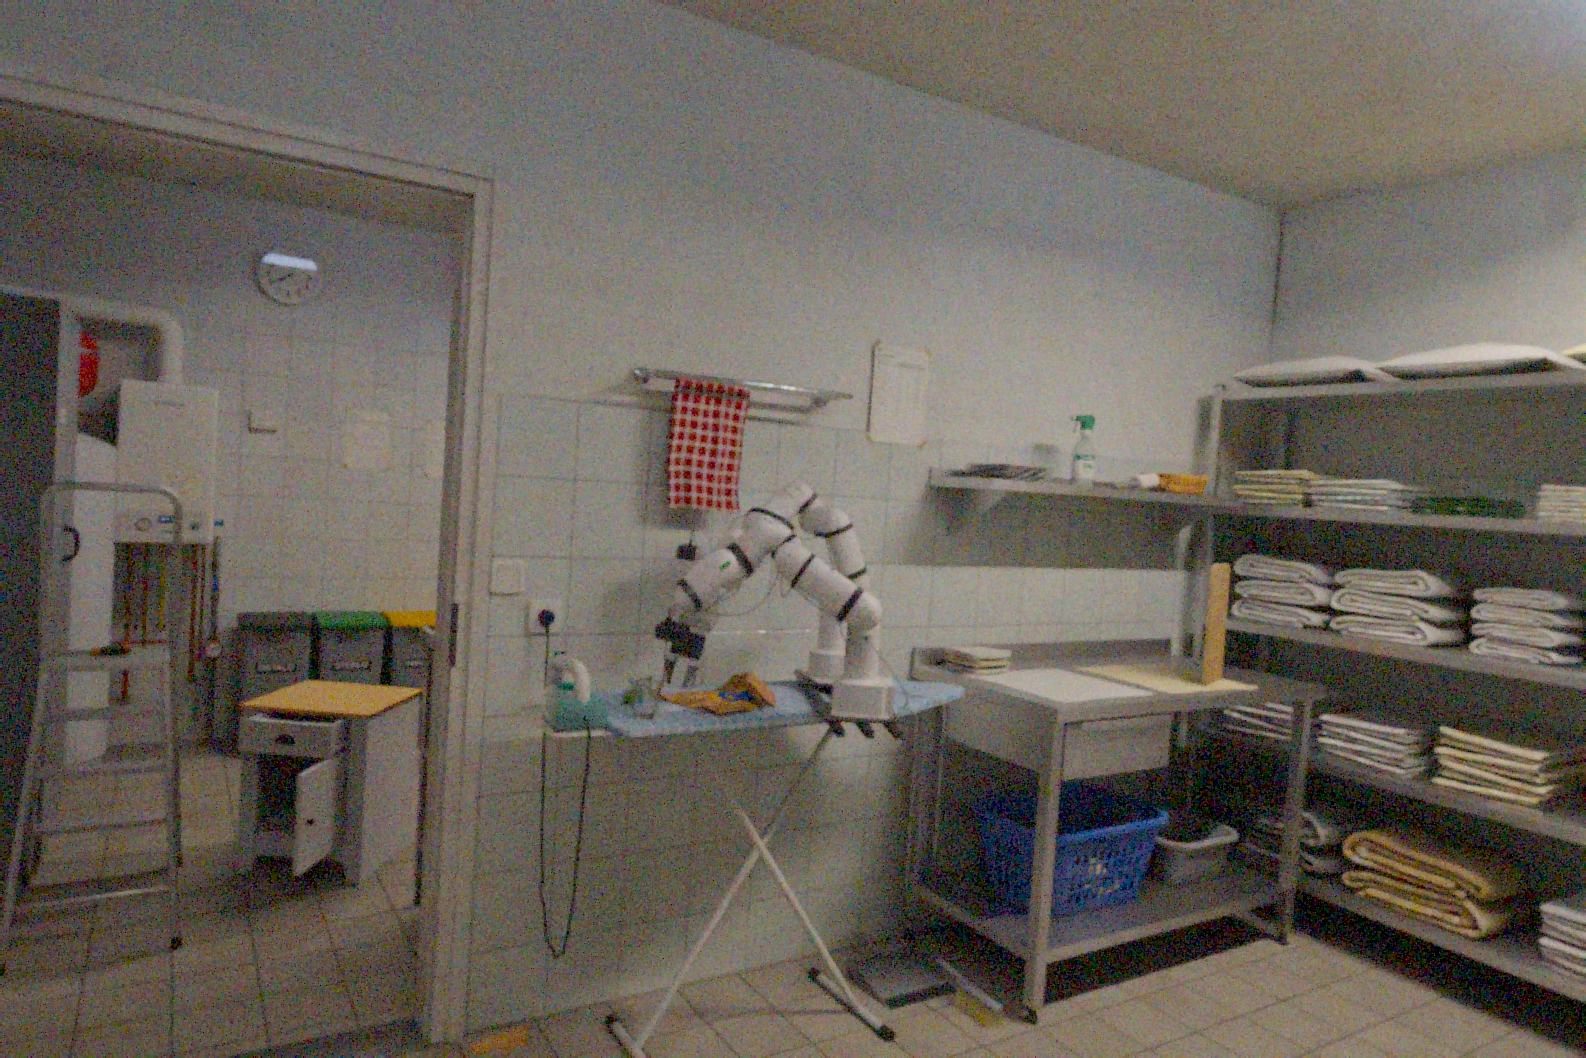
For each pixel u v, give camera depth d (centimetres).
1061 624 352.2
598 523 260.5
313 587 511.7
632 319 262.5
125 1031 242.4
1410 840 325.2
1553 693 318.1
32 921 294.6
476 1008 252.2
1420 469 355.2
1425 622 323.0
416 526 535.9
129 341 464.2
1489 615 305.9
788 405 289.0
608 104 255.3
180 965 275.0
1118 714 277.3
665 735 220.4
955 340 319.7
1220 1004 291.3
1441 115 299.3
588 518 259.0
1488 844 332.2
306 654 472.4
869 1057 252.0
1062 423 347.0
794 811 298.5
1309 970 316.9
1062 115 318.2
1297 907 368.2
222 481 487.5
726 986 282.9
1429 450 352.9
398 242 522.6
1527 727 323.9
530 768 255.3
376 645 488.2
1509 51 256.9
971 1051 257.8
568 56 249.1
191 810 393.4
